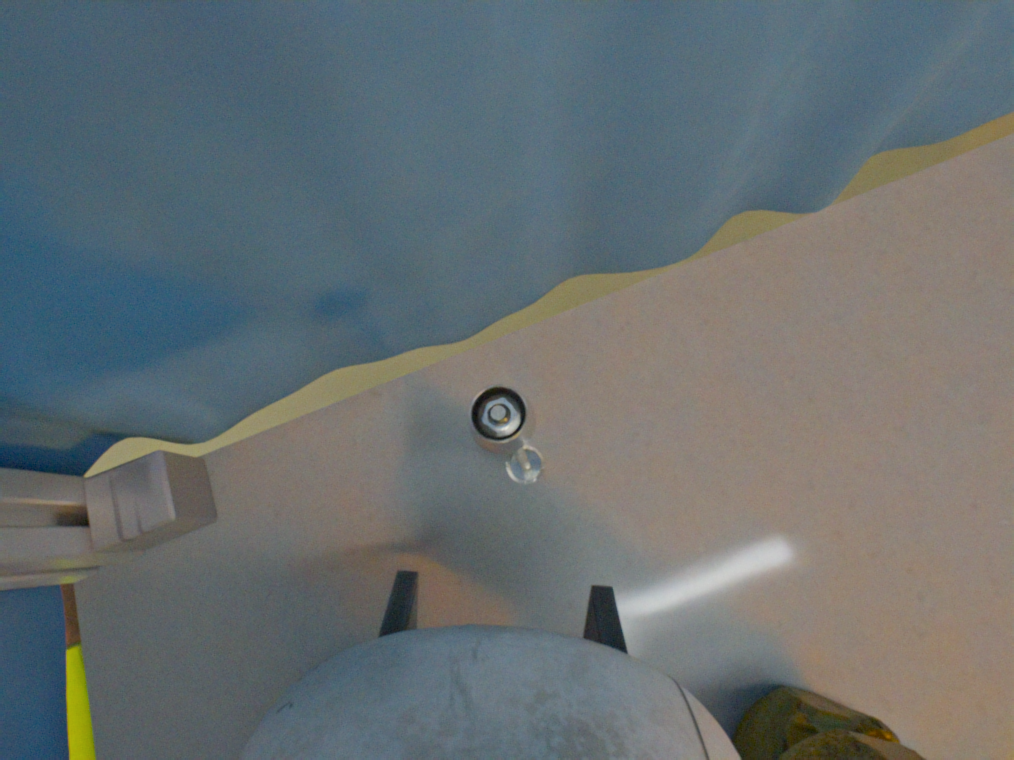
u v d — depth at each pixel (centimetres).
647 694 7.6
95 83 12.2
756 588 26.6
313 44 12.7
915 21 19.9
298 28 12.3
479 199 20.7
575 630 26.9
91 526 26.9
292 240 19.2
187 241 17.9
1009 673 24.8
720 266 31.0
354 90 14.2
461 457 29.6
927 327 29.0
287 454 30.6
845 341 29.2
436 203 19.7
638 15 15.9
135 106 13.0
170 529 27.9
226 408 29.3
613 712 7.1
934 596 25.8
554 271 29.7
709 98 19.3
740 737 24.4
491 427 16.8
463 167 18.8
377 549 28.8
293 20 12.1
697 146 21.6
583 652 8.0
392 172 17.3
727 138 21.6
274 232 18.5
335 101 14.2
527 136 19.0
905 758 17.7
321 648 27.8
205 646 28.4
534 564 27.9
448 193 19.6
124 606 29.3
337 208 18.2
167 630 28.8
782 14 16.6
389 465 29.9
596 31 16.3
